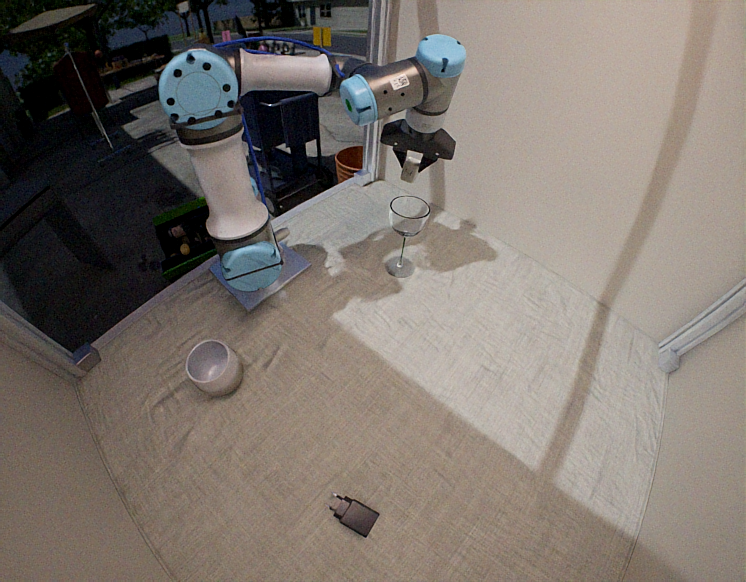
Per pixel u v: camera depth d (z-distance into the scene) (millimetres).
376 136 738
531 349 524
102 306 1419
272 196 1838
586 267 593
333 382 466
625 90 337
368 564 304
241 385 449
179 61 173
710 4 167
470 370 493
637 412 442
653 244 452
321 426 420
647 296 516
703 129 282
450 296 594
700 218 358
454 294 598
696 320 440
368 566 302
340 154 1432
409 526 338
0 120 3176
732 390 295
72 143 3286
